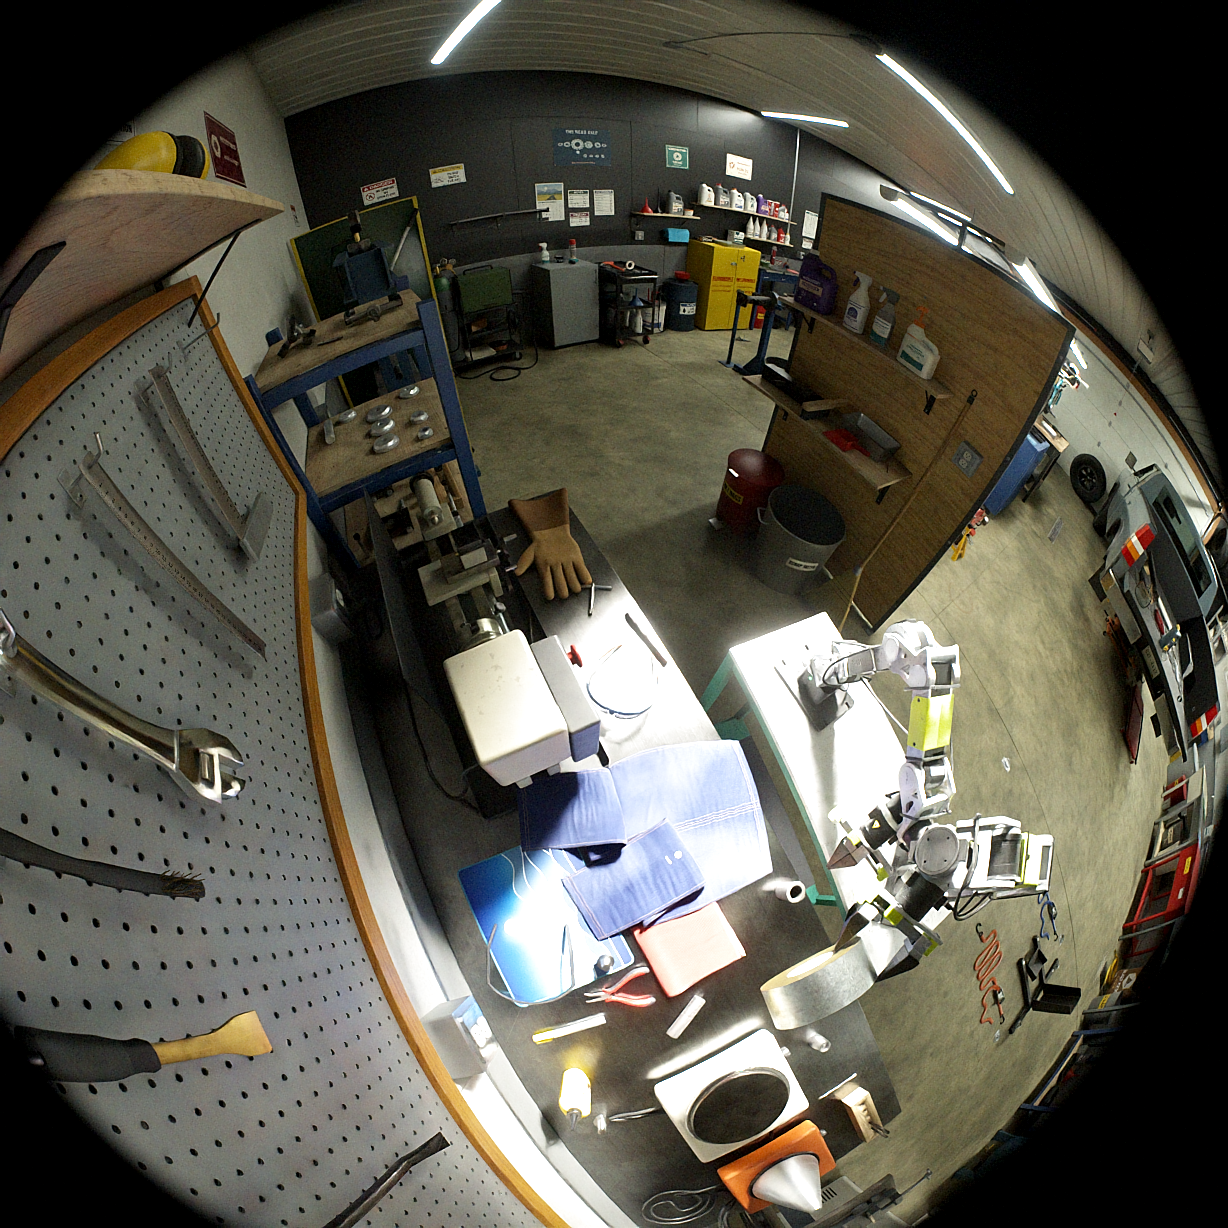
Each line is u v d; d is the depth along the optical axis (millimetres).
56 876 80
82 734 140
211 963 175
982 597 1984
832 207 828
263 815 329
